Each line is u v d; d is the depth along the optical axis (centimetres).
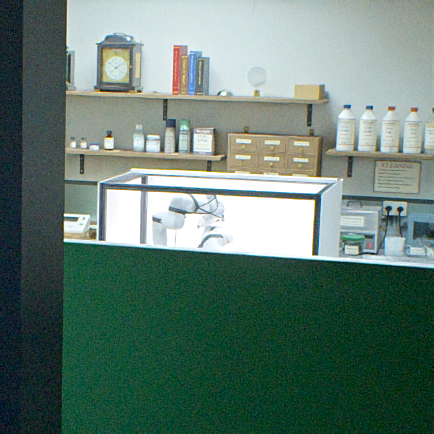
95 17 706.5
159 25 697.1
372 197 680.6
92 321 156.2
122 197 604.4
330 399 149.1
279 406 151.1
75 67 714.8
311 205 616.9
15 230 104.4
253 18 681.9
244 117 692.7
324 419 149.7
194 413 154.4
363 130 661.5
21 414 107.4
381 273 144.8
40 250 108.7
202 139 687.8
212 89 695.0
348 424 149.0
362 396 147.9
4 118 102.9
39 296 109.4
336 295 146.7
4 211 104.3
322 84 671.9
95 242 155.4
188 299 152.0
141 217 637.6
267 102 687.7
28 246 105.9
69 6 709.6
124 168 717.1
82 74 714.4
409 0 657.6
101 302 155.4
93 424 158.5
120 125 713.3
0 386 107.2
